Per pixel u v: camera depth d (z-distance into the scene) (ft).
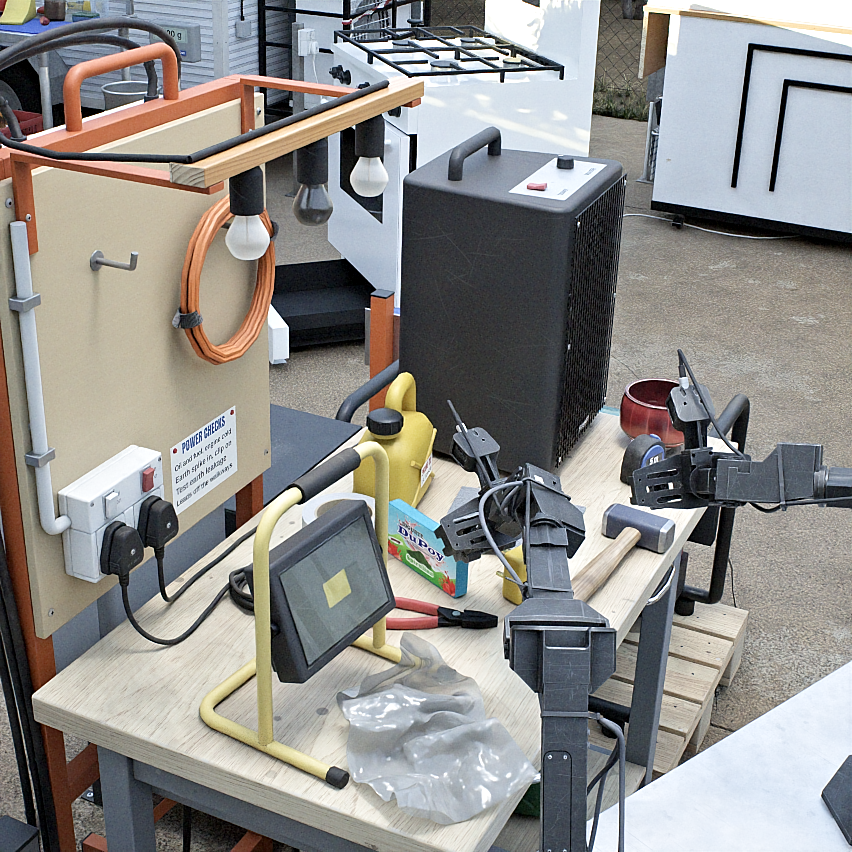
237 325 6.017
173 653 5.415
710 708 9.447
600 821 5.244
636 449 6.726
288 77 21.539
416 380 6.856
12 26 17.601
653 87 21.628
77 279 4.953
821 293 17.646
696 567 11.515
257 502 6.629
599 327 6.962
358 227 15.819
